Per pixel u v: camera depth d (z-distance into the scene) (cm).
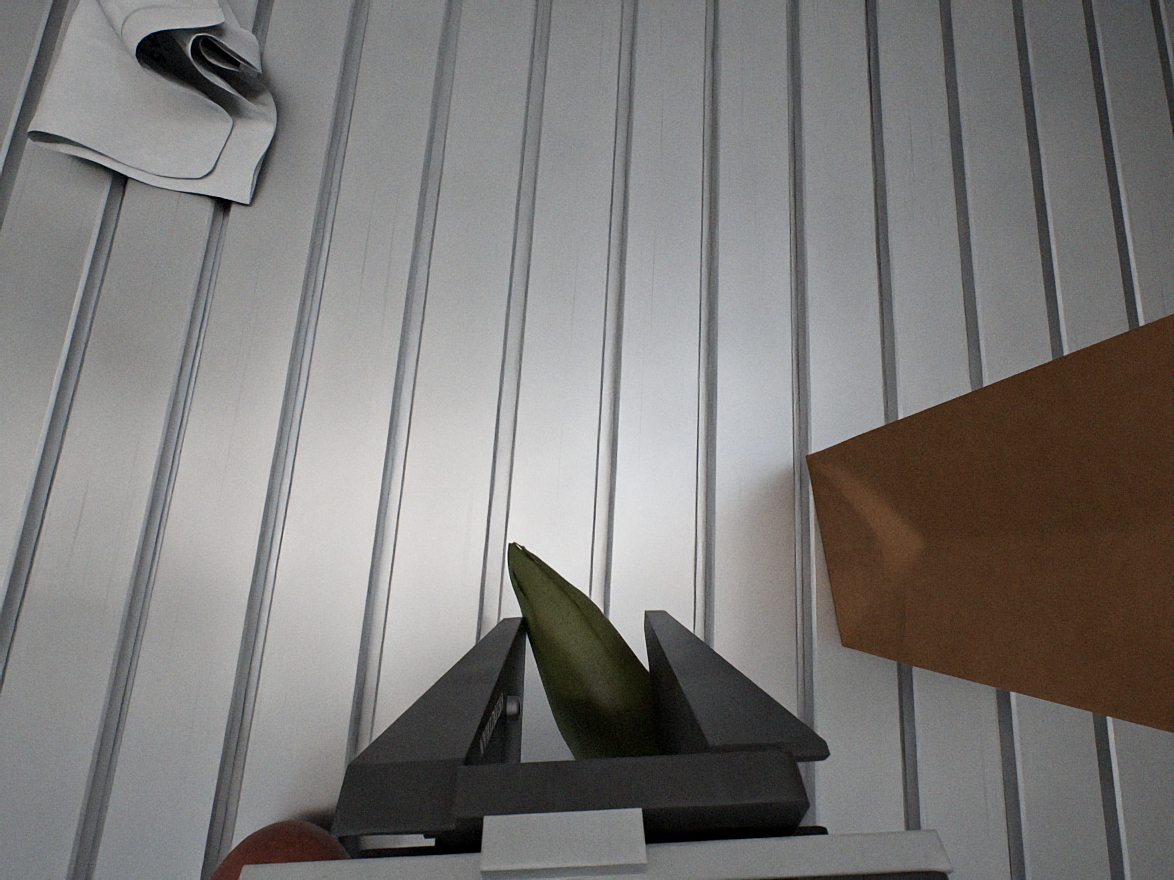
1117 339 15.0
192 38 27.2
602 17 36.1
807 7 37.9
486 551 29.1
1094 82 40.1
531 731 27.5
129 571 27.1
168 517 27.7
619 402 31.2
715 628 29.3
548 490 29.9
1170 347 14.0
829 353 33.1
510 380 32.1
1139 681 15.6
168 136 31.3
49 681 25.9
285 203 31.5
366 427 29.5
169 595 27.1
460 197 32.6
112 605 26.7
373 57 33.9
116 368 28.9
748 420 31.8
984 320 34.6
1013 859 29.4
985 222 36.0
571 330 31.7
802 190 35.3
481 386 30.6
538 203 33.1
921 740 29.3
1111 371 15.4
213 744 26.0
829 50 37.4
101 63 30.4
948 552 23.1
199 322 30.7
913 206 35.7
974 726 29.7
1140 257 36.6
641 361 31.8
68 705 25.8
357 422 29.6
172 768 25.7
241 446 28.7
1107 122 38.9
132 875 24.8
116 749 26.7
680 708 12.1
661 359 31.9
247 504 28.2
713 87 37.1
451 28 36.2
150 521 28.0
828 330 33.4
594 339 31.8
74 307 29.3
